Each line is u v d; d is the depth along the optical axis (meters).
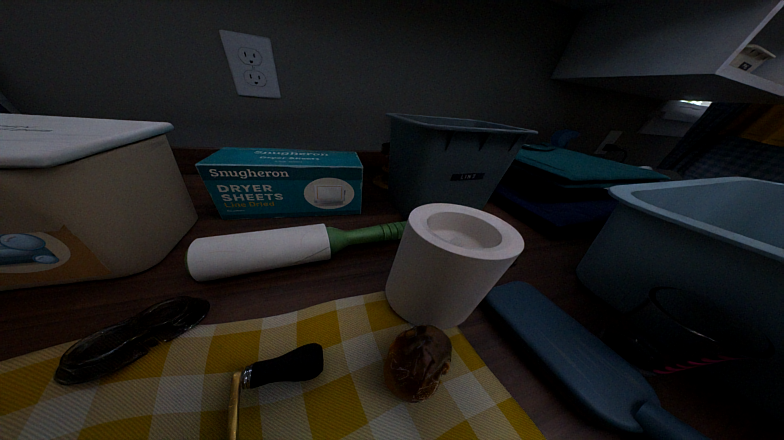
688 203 0.271
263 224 0.279
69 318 0.154
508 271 0.246
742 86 0.433
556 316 0.177
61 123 0.174
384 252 0.254
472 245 0.177
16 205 0.127
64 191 0.133
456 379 0.144
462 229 0.186
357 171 0.279
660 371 0.147
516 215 0.378
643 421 0.119
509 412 0.131
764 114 0.653
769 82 0.433
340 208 0.311
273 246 0.191
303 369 0.126
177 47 0.348
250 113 0.435
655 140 0.973
